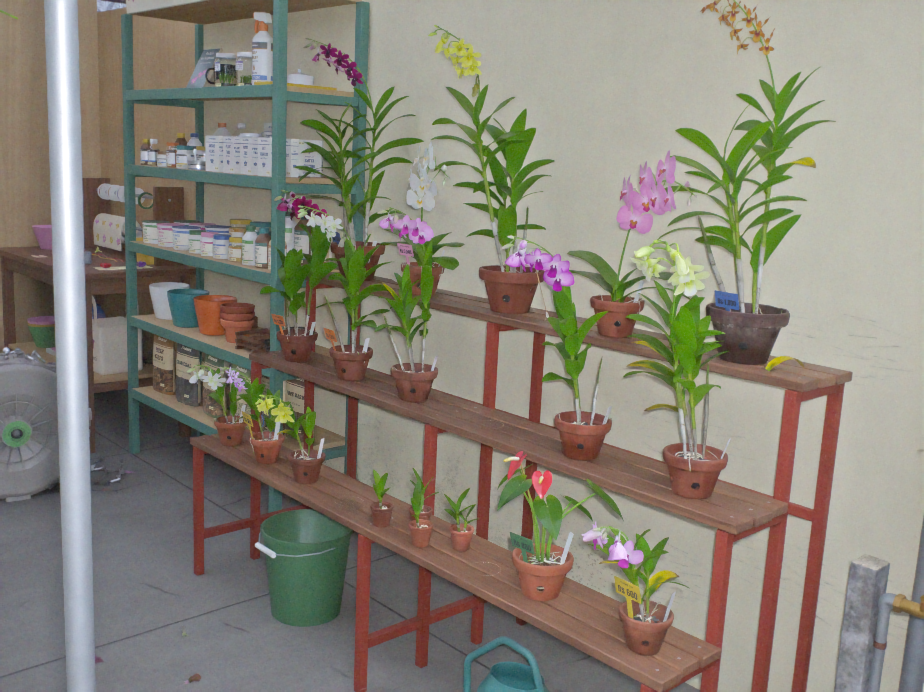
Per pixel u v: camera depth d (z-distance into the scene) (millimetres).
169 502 3669
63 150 836
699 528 2484
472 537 2326
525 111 2527
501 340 2962
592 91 2611
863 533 2158
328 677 2506
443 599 2976
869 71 2053
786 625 2323
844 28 2084
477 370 3056
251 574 3086
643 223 2180
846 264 2130
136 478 3912
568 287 2111
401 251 2792
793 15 2167
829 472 2075
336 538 2731
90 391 4147
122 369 4348
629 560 1745
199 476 3004
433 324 3195
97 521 3454
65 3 815
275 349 3250
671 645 1859
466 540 2231
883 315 2079
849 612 1776
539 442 2273
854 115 2086
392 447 3424
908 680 2019
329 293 3588
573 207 2699
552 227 2764
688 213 2016
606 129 2588
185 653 2590
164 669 2507
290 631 2735
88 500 907
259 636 2699
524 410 2916
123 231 4658
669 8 2406
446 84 3039
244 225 4001
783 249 2238
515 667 2211
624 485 1999
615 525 2692
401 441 3382
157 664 2529
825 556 2232
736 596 2421
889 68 2022
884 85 2033
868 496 2142
